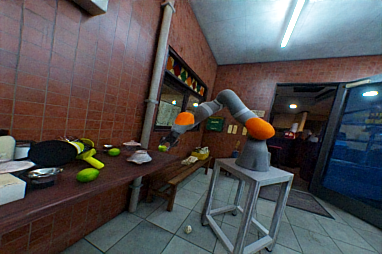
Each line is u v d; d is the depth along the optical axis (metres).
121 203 1.026
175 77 1.328
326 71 1.822
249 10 1.248
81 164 0.531
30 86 0.491
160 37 0.959
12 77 0.452
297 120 4.437
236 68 2.282
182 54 1.328
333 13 1.180
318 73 1.855
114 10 0.689
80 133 0.671
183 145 1.824
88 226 0.821
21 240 0.561
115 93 0.791
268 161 0.919
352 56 1.723
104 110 0.754
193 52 1.516
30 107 0.503
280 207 0.835
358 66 1.701
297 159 3.346
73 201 0.328
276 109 4.345
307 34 1.453
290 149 3.326
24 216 0.255
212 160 2.432
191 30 1.380
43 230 0.621
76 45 0.583
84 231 0.805
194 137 2.139
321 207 1.498
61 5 0.517
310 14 1.215
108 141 0.817
